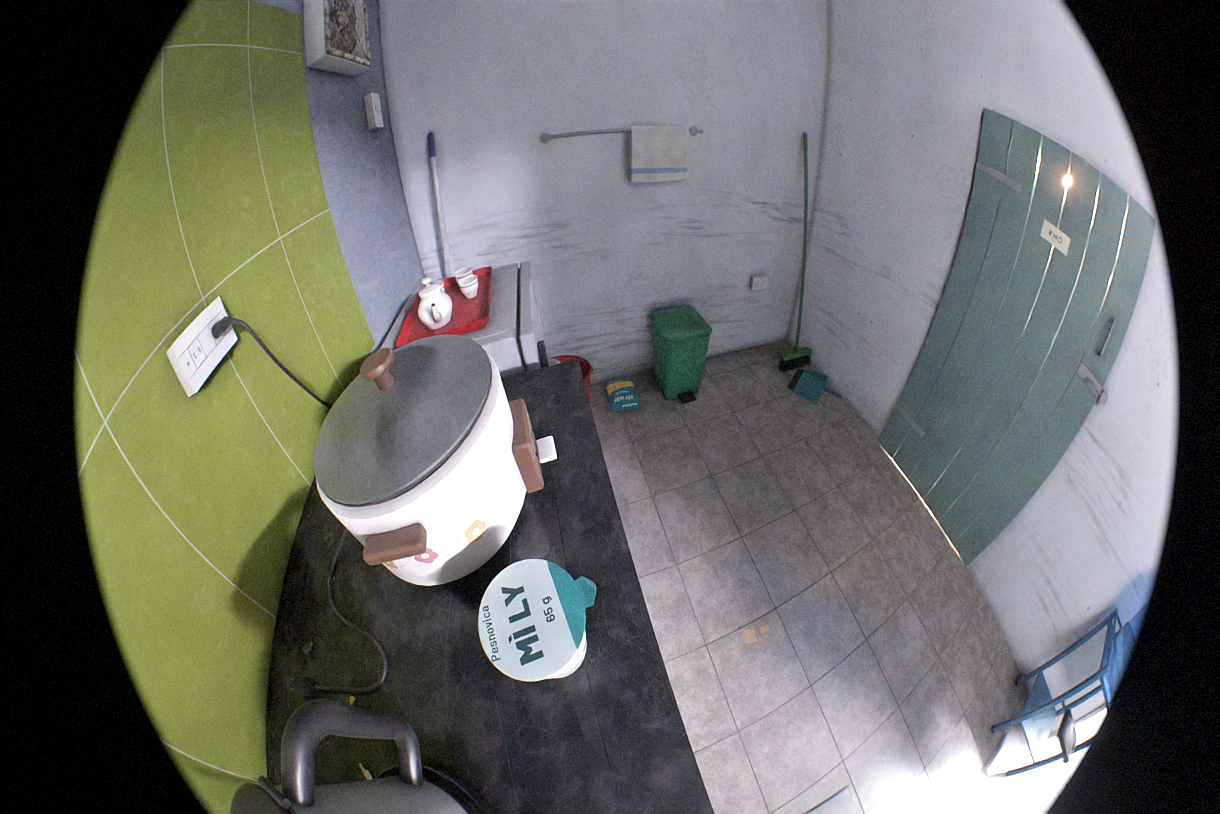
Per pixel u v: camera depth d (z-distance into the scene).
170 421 0.110
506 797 0.174
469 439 0.276
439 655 0.273
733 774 0.609
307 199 0.431
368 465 0.224
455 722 0.223
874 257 1.293
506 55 0.857
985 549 0.766
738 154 1.348
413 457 0.237
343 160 0.566
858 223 1.333
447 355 0.323
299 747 0.058
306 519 0.370
